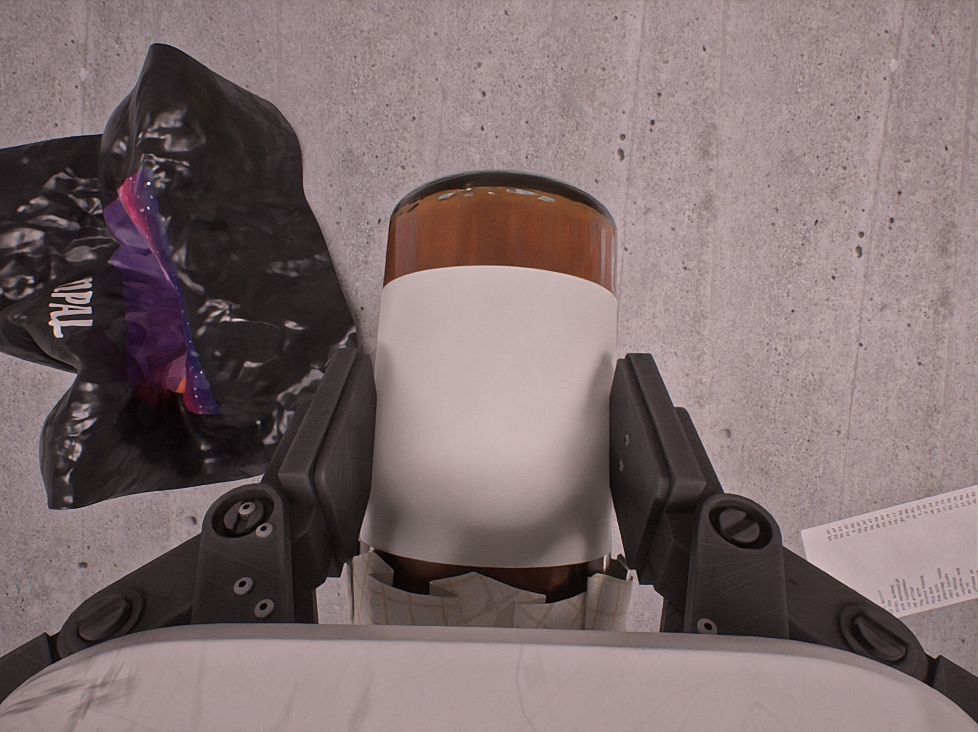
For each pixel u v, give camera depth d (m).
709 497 0.082
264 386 0.290
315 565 0.089
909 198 0.310
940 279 0.313
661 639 0.052
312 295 0.296
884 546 0.326
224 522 0.078
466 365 0.107
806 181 0.310
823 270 0.314
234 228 0.277
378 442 0.118
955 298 0.314
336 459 0.092
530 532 0.103
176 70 0.249
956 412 0.319
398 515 0.108
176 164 0.256
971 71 0.304
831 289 0.315
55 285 0.305
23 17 0.312
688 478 0.082
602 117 0.310
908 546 0.326
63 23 0.312
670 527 0.084
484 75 0.310
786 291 0.316
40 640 0.071
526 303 0.109
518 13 0.307
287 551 0.076
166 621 0.071
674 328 0.319
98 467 0.247
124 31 0.312
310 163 0.316
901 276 0.314
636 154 0.311
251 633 0.051
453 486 0.104
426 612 0.098
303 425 0.092
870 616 0.070
